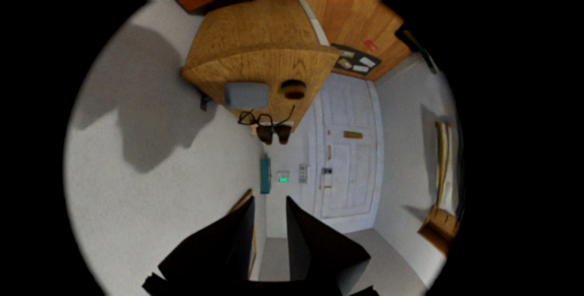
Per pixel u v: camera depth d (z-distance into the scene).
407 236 0.634
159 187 0.159
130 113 0.091
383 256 0.782
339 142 1.375
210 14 0.126
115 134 0.072
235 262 0.051
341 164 1.408
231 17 0.126
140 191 0.119
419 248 0.362
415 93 0.453
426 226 0.371
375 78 1.036
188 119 0.229
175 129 0.194
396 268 0.501
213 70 0.162
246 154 0.711
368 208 1.408
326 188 1.462
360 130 1.312
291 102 0.334
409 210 0.718
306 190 1.496
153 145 0.145
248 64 0.160
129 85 0.072
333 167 1.432
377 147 1.285
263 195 1.377
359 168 1.378
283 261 1.159
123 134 0.086
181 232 0.197
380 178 1.335
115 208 0.070
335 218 1.475
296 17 0.114
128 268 0.055
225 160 0.434
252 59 0.147
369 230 1.376
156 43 0.077
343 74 1.238
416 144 0.644
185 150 0.229
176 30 0.098
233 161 0.512
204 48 0.143
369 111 1.251
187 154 0.236
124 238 0.072
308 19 0.112
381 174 1.327
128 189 0.097
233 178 0.510
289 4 0.105
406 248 0.575
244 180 0.668
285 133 0.661
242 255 0.062
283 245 1.447
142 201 0.120
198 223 0.260
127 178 0.097
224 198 0.419
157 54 0.095
